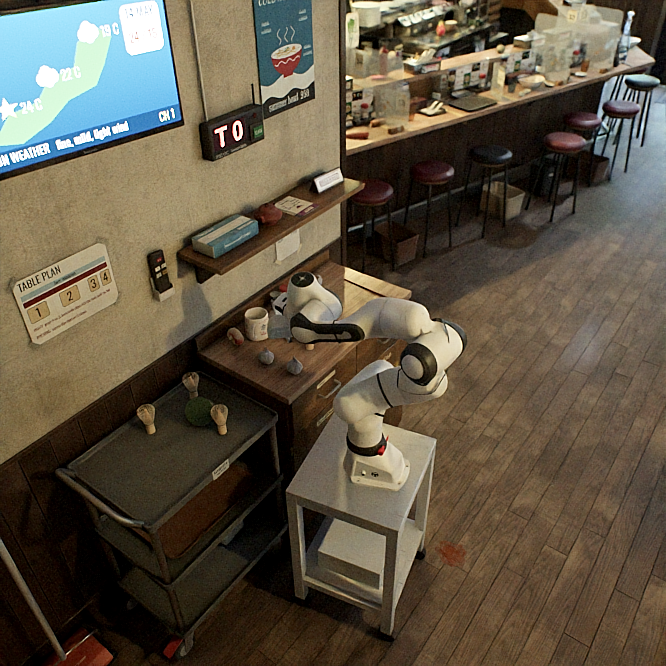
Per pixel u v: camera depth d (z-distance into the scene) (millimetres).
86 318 1904
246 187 2282
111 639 2350
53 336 1823
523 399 3359
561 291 4188
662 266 4425
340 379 2421
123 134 1574
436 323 1672
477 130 4996
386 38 5995
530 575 2536
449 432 3174
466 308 4045
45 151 1453
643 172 5739
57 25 1359
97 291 1895
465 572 2551
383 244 4485
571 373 3523
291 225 2248
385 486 2024
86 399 2017
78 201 1741
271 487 2292
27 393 1826
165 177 1961
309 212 2328
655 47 7723
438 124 4217
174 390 2265
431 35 6304
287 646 2320
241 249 2114
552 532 2696
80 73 1437
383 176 4626
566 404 3324
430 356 1572
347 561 2239
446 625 2376
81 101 1465
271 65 2158
